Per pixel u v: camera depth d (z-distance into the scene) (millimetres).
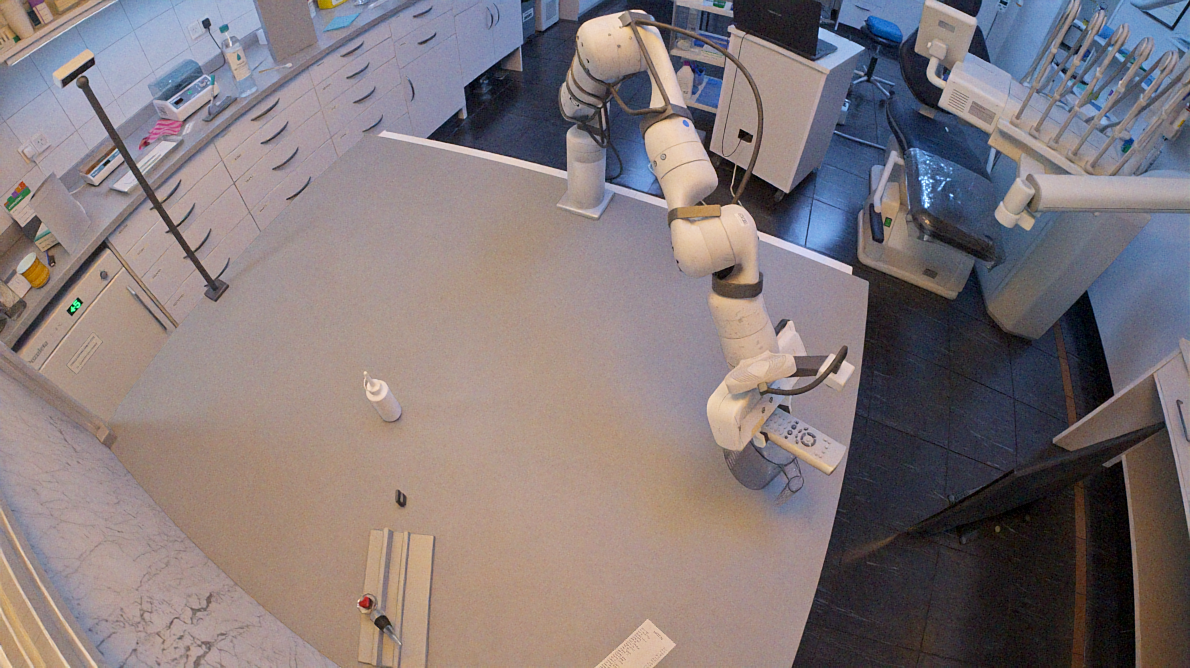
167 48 1377
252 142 1520
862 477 1592
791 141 2098
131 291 1208
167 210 1278
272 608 707
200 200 1398
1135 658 968
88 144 1228
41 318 954
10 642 158
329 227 1242
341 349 1022
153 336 1364
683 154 573
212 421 910
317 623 702
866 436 1682
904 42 1972
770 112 2078
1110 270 1822
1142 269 1560
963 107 1029
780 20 1673
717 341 1042
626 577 776
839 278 1150
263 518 802
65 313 1002
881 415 1729
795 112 1982
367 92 1978
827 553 1446
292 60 1567
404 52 2072
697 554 796
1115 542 1314
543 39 3519
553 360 1013
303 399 951
